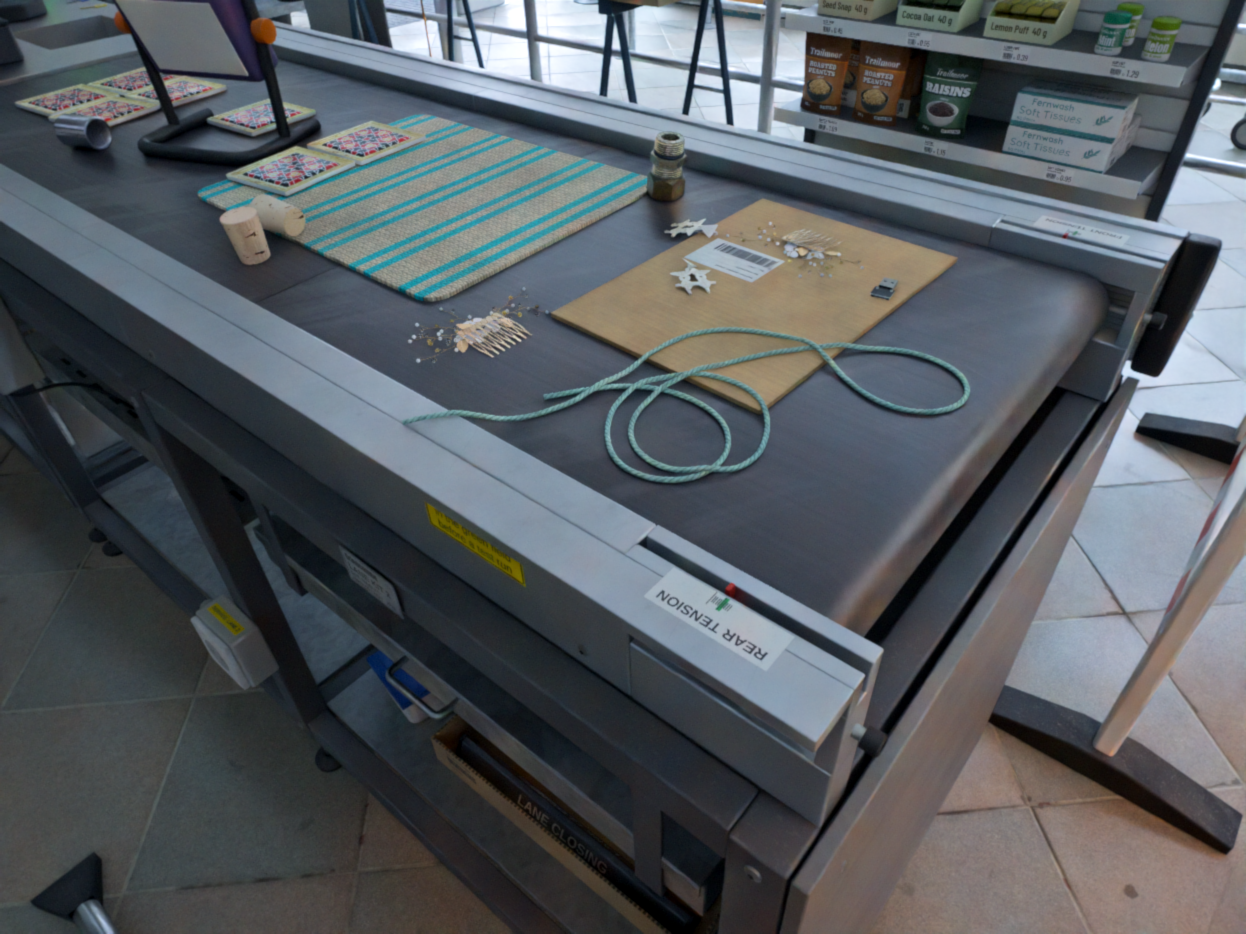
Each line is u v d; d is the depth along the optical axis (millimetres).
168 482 1651
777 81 2596
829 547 478
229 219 753
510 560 554
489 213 841
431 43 4798
